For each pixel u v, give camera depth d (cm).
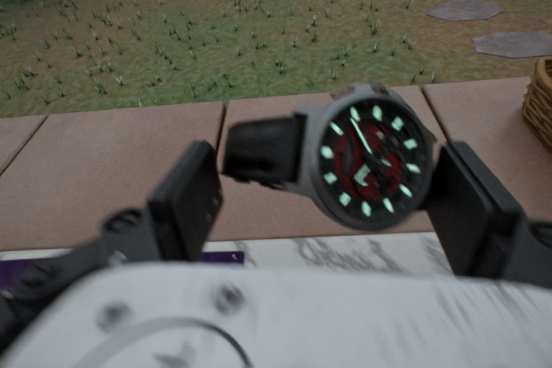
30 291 7.0
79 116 52.1
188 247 9.7
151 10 290.7
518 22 208.9
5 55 253.8
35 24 295.5
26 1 347.4
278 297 5.0
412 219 33.0
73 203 39.2
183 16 273.2
